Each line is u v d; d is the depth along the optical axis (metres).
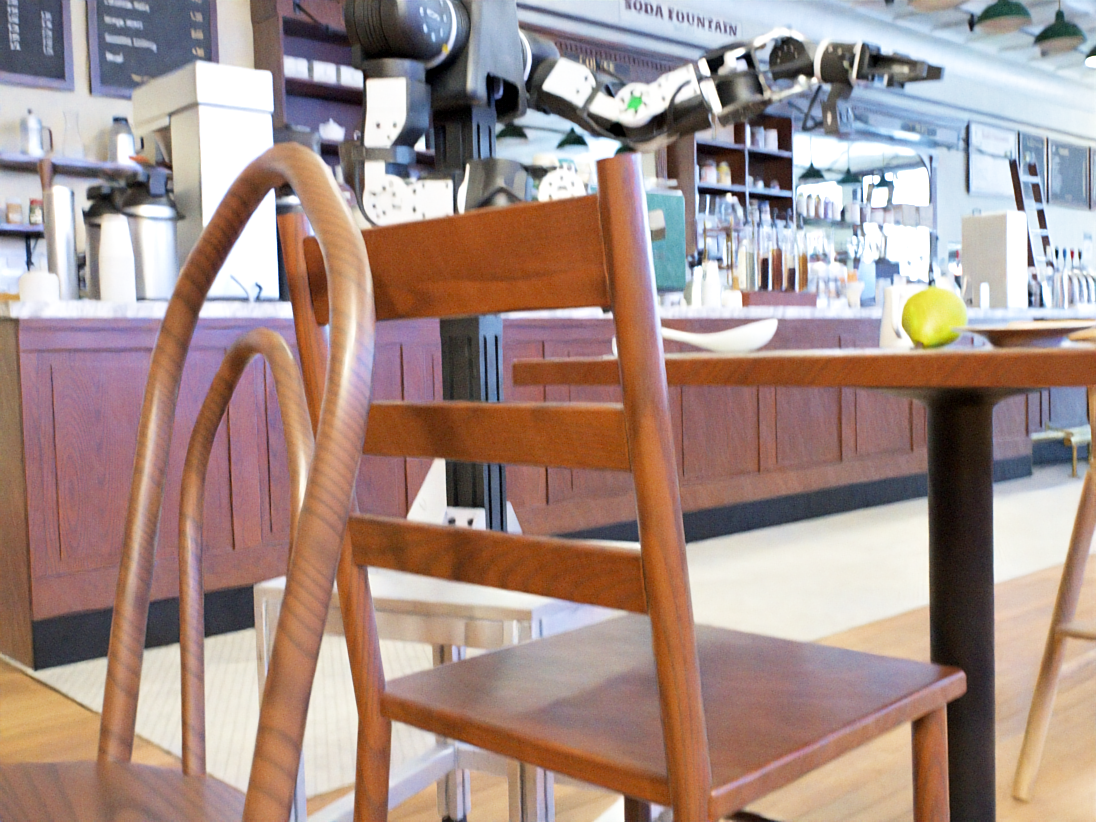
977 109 11.721
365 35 1.397
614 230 0.729
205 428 0.861
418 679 1.079
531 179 1.415
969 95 11.610
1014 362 0.938
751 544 4.500
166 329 0.920
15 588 2.983
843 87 1.501
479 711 0.977
